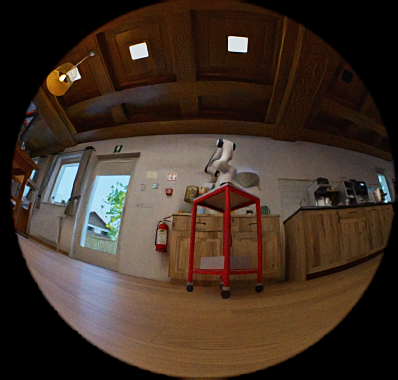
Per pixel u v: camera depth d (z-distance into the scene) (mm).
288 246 2137
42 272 484
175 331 363
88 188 3000
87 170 3033
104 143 3331
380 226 1598
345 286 614
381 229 1571
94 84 2345
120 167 3133
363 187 2059
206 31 1648
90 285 721
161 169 2933
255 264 1811
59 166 3350
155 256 2293
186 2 1071
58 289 392
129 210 2620
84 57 1721
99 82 2164
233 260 1245
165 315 524
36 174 3025
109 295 644
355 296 362
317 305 471
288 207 2523
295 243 1932
